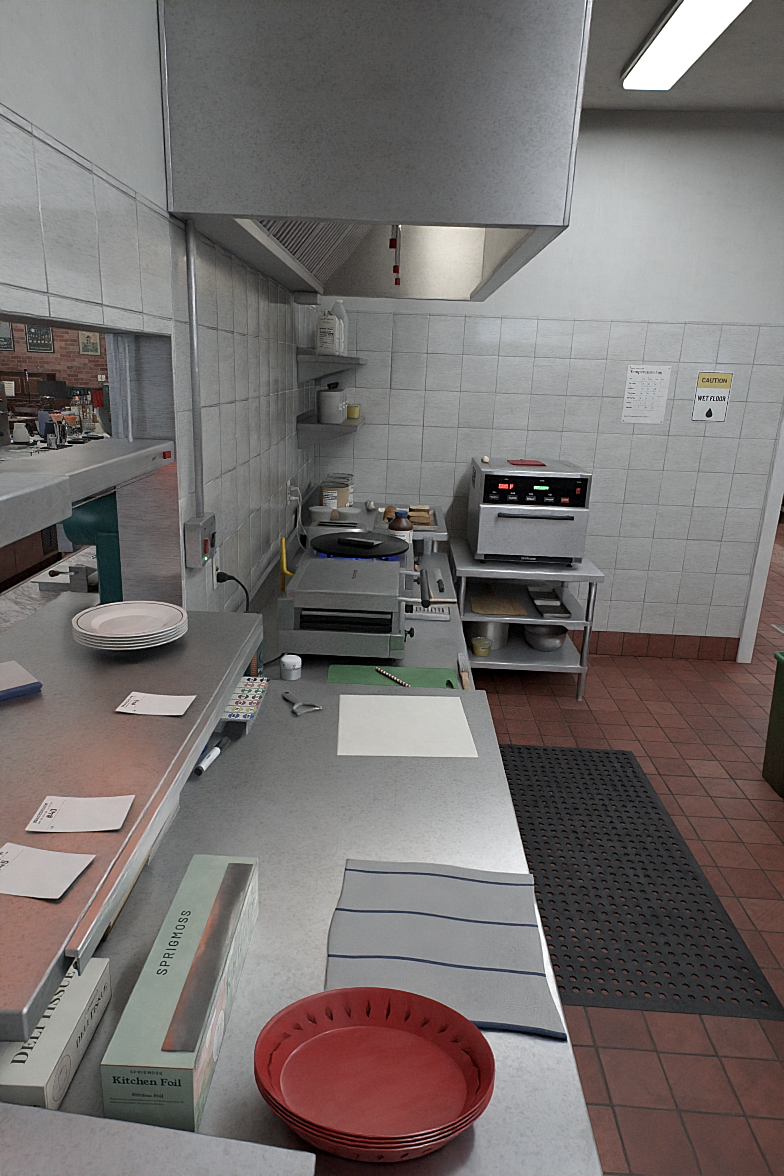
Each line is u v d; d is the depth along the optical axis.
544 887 2.564
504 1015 0.947
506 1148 0.795
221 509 2.211
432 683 2.144
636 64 3.223
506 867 1.233
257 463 2.723
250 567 2.684
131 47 1.389
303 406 3.876
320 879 1.186
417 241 3.346
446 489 4.462
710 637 4.669
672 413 4.296
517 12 1.494
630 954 2.289
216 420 2.106
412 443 4.392
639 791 3.179
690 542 4.504
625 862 2.714
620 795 3.145
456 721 1.732
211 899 0.997
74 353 15.162
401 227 3.332
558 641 4.115
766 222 4.007
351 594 2.238
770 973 2.255
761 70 3.357
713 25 2.786
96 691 1.389
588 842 2.819
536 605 4.071
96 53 1.242
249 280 2.458
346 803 1.393
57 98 1.115
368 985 0.985
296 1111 0.803
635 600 4.618
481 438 4.371
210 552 1.939
